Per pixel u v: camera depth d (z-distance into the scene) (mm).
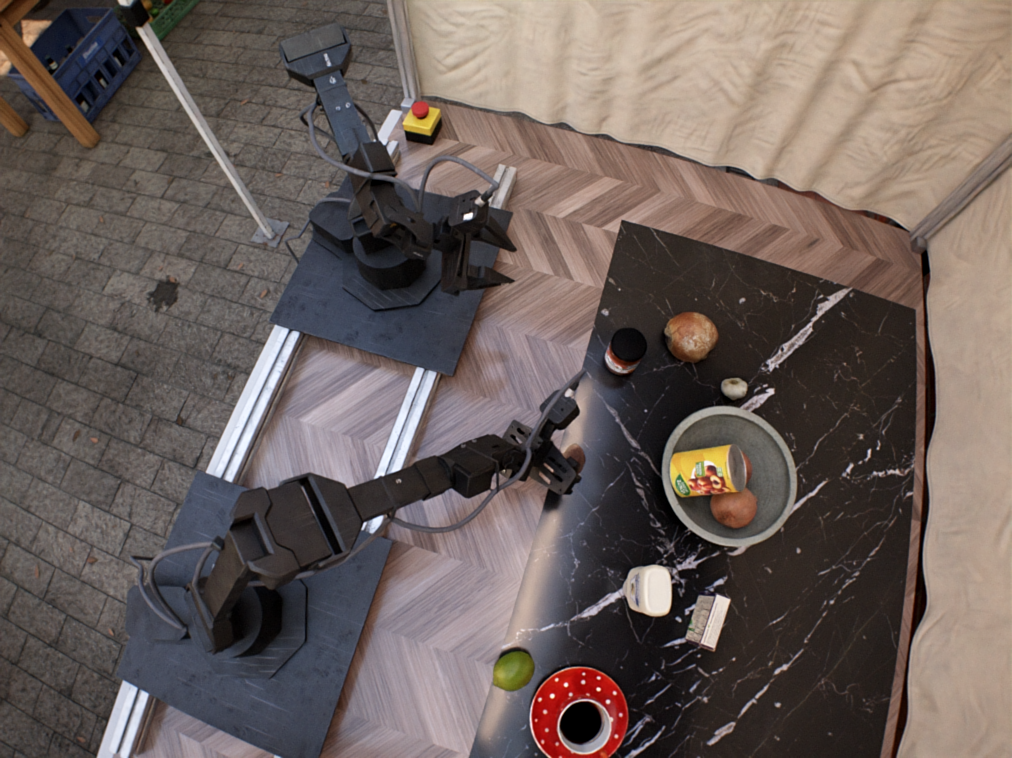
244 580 528
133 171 2109
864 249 1118
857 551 885
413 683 809
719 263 1093
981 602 724
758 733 780
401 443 910
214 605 598
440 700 801
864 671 811
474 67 1137
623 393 988
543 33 1007
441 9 1022
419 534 894
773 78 953
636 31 948
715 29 895
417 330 978
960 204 982
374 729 782
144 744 754
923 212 1081
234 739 767
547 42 1022
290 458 937
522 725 788
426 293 995
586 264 1087
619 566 878
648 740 779
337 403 975
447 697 802
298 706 751
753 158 1145
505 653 827
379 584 863
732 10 847
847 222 1143
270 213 2017
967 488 825
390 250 943
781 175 1167
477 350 1016
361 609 806
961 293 958
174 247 1962
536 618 847
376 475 888
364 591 816
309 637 789
